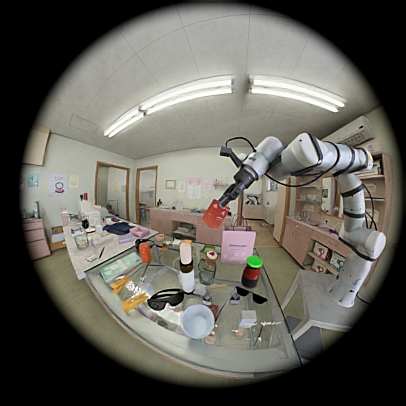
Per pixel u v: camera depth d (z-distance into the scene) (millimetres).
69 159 736
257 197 4142
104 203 2983
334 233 618
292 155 192
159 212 1879
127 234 544
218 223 322
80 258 190
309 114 643
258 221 3955
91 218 563
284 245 1607
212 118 1125
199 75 497
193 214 1709
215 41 212
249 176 295
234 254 433
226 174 1990
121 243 450
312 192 1322
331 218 844
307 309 155
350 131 375
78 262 166
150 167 2410
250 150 1870
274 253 1564
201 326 131
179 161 2215
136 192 2570
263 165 283
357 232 147
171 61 336
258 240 2215
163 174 2320
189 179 2162
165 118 1063
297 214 1651
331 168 167
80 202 544
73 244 231
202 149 2090
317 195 1177
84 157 1052
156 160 2374
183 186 2196
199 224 1692
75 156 848
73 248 209
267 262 1333
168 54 274
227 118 1106
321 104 416
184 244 260
